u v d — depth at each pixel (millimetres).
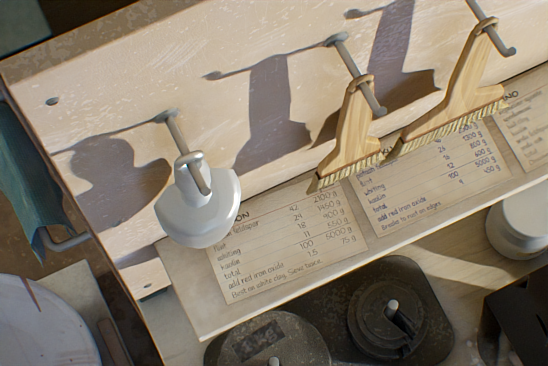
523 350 1235
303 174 1108
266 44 794
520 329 1239
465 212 1098
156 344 1349
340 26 824
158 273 1201
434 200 1100
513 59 1083
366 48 886
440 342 1337
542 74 1131
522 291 1245
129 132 825
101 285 2180
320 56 858
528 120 1119
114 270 1405
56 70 690
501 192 1103
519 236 1299
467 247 1377
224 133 914
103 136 811
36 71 686
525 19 994
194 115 851
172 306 1360
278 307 1348
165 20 695
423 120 979
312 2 766
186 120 853
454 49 981
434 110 974
